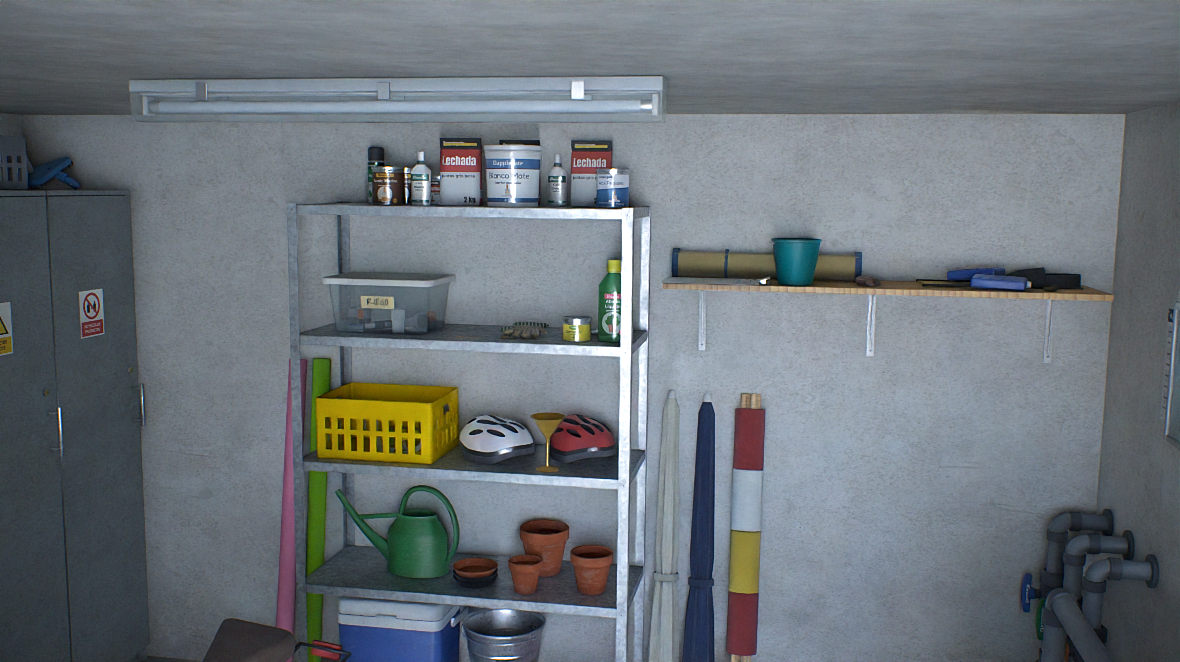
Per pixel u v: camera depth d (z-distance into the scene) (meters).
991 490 3.635
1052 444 3.582
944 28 1.651
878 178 3.573
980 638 3.704
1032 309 3.539
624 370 3.371
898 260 3.594
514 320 3.852
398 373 3.955
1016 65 2.128
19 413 3.490
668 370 3.777
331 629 4.133
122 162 4.042
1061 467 3.586
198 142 3.979
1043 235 3.505
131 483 4.098
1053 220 3.494
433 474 3.531
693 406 3.778
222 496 4.144
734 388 3.745
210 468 4.138
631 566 3.868
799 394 3.708
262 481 4.106
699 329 3.734
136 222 4.063
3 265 3.397
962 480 3.648
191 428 4.131
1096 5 1.433
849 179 3.589
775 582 3.805
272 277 3.994
